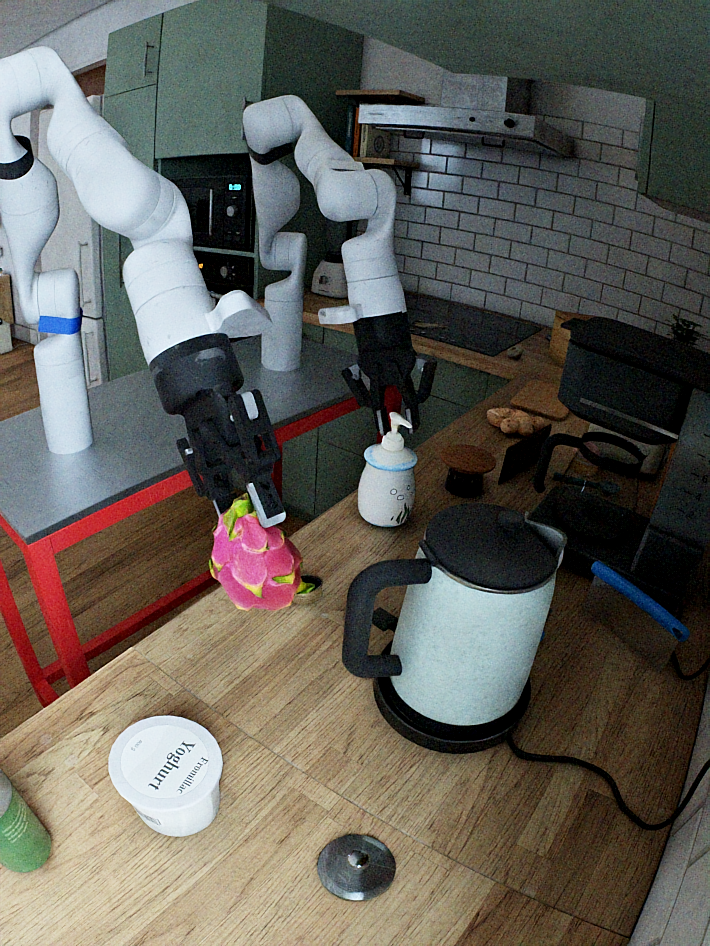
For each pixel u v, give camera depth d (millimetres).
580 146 1629
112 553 2199
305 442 2189
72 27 2682
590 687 618
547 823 469
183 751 446
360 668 529
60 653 916
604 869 418
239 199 1884
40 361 888
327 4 111
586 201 1720
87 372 2754
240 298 438
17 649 1303
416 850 450
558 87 1559
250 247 1994
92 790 471
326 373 1372
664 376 613
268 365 1374
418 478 1004
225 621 688
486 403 1319
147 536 2310
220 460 501
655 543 698
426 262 2209
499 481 999
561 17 94
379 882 415
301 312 1321
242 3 1462
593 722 574
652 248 1654
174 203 489
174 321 454
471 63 167
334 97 1898
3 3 1938
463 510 534
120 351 2676
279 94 1683
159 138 1959
